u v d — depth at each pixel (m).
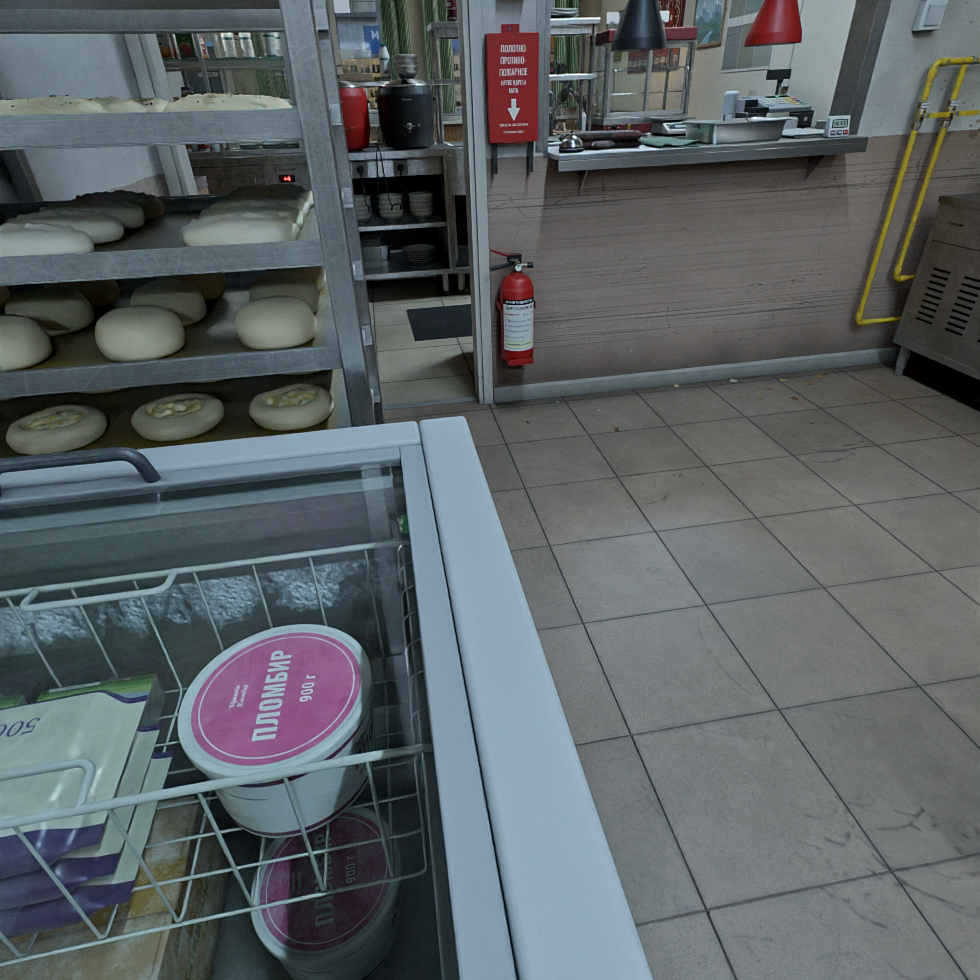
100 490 0.505
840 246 2.626
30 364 0.665
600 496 2.059
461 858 0.251
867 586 1.651
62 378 0.619
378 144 4.152
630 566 1.749
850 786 1.186
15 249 0.593
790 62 4.290
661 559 1.771
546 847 0.252
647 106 4.096
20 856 0.399
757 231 2.530
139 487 0.509
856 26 2.286
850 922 0.997
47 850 0.404
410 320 3.767
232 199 0.777
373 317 3.853
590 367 2.715
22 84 1.316
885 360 2.957
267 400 0.782
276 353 0.642
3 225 0.605
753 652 1.470
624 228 2.430
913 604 1.590
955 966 0.947
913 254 2.705
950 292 2.485
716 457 2.253
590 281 2.516
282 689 0.497
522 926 0.228
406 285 4.495
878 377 2.812
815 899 1.026
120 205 0.763
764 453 2.266
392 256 4.490
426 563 0.411
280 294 0.770
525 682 0.322
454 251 4.057
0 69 1.244
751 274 2.621
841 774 1.207
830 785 1.188
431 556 0.417
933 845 1.093
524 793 0.271
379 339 3.494
